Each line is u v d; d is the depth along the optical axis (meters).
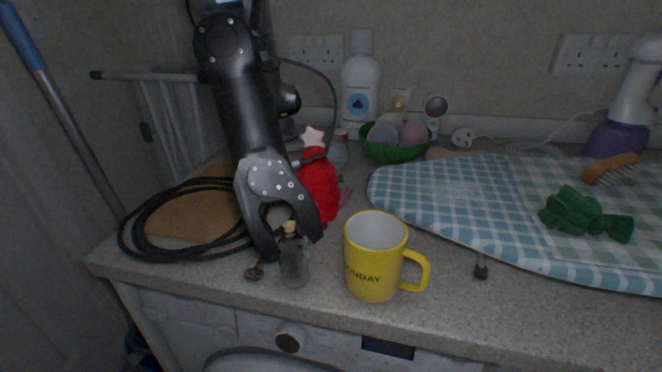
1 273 0.799
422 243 0.486
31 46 0.542
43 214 0.841
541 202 0.420
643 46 0.567
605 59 0.655
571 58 0.669
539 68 0.722
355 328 0.392
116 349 1.162
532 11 0.670
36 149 0.768
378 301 0.390
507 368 0.395
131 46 0.962
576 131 0.760
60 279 0.936
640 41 0.574
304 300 0.402
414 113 0.837
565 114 0.758
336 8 0.763
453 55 0.752
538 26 0.681
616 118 0.634
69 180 0.867
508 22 0.691
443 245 0.481
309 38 0.778
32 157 0.762
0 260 0.787
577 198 0.377
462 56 0.748
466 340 0.351
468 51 0.740
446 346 0.365
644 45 0.566
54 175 0.815
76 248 0.906
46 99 0.790
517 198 0.431
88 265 0.483
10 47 0.708
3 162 0.744
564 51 0.666
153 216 0.560
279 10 0.798
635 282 0.306
